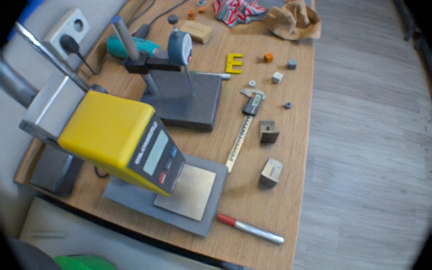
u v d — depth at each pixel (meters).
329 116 1.505
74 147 0.180
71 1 0.501
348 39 1.834
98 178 0.483
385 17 1.970
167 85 0.533
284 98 0.537
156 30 0.695
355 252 1.116
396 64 1.677
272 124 0.502
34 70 0.457
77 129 0.186
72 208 0.617
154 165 0.222
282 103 0.531
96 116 0.190
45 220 0.486
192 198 0.412
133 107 0.191
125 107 0.192
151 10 0.752
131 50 0.393
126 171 0.181
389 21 1.940
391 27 1.896
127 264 0.434
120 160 0.171
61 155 0.455
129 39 0.374
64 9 0.489
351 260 1.101
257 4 0.710
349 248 1.130
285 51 0.607
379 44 1.791
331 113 1.514
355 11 2.018
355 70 1.671
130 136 0.179
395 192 1.233
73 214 0.489
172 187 0.296
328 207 1.242
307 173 1.342
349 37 1.845
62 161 0.448
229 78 0.568
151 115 0.194
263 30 0.653
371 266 1.071
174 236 0.417
